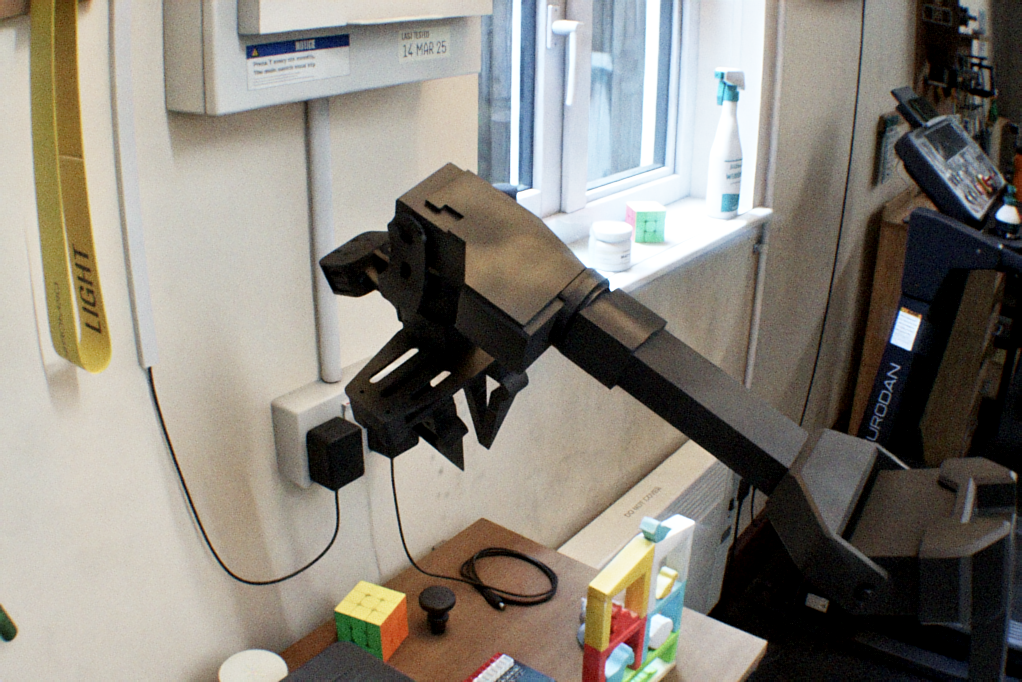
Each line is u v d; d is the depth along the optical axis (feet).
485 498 4.039
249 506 2.895
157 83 2.221
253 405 2.809
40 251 1.968
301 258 2.820
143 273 2.312
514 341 1.475
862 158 7.757
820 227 7.097
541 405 4.222
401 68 2.588
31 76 1.794
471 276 1.491
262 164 2.595
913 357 5.840
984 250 5.261
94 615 2.449
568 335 1.501
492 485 4.058
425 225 1.582
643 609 2.608
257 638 3.064
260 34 2.151
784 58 5.654
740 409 1.444
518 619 3.186
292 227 2.756
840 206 7.461
